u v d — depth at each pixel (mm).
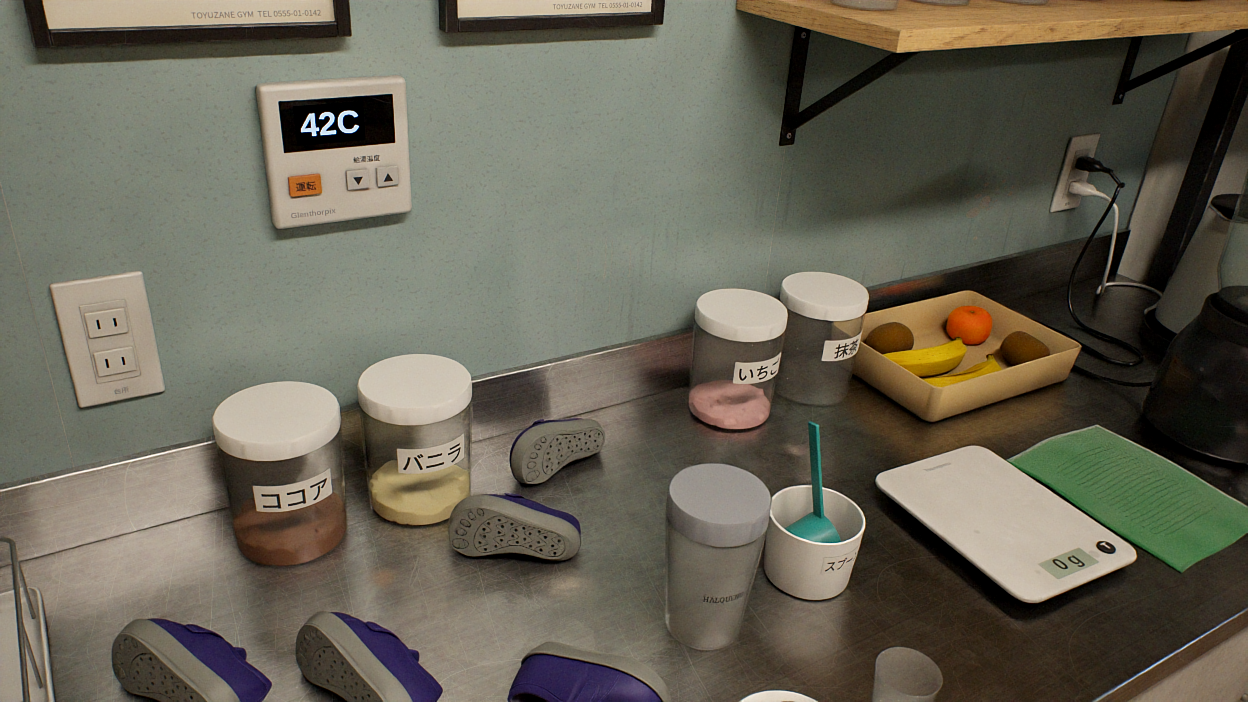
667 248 1130
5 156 740
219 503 953
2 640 786
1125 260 1699
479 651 812
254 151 835
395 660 744
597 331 1128
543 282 1057
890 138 1248
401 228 939
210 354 893
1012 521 991
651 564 923
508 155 966
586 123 998
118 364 844
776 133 1141
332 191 869
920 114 1258
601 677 728
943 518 988
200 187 824
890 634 861
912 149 1279
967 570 945
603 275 1097
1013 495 1032
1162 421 1179
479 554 908
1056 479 1091
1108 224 1618
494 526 898
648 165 1063
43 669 761
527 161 981
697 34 1022
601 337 1136
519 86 940
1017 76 1327
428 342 1012
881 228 1316
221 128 812
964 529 974
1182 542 1003
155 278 838
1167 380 1175
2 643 783
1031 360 1290
